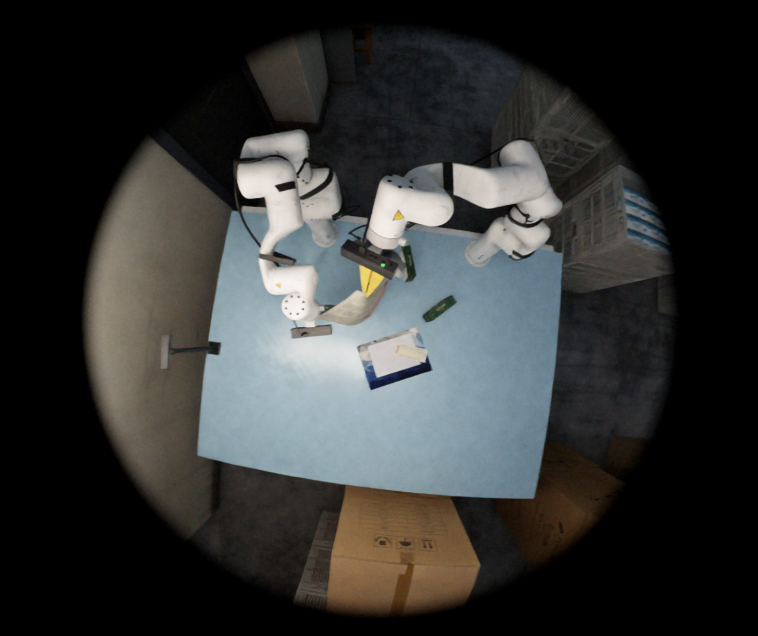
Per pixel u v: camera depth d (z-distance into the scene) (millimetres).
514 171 517
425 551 836
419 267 1210
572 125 1368
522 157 532
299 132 625
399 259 608
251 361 1181
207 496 1811
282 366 1180
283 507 1987
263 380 1176
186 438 1558
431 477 1151
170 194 1191
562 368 2066
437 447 1160
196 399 1646
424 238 1219
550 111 1220
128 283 1037
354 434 1162
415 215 499
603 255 1284
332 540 1651
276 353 1183
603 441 2026
